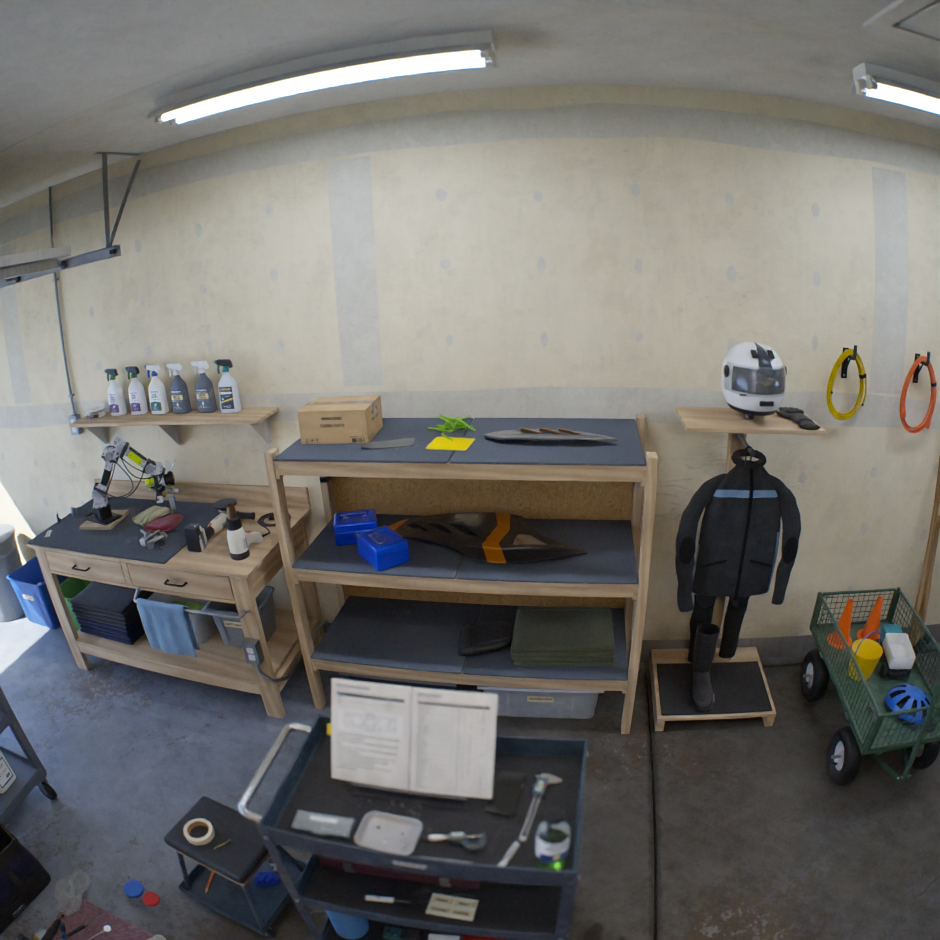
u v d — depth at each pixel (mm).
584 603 3036
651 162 2308
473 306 2662
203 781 2374
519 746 1579
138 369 3033
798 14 1143
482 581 2457
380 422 2730
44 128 1699
